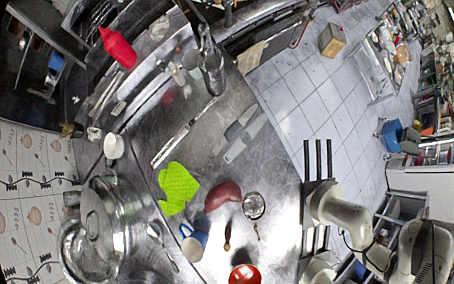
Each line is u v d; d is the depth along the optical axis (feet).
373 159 4.993
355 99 5.187
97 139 1.995
